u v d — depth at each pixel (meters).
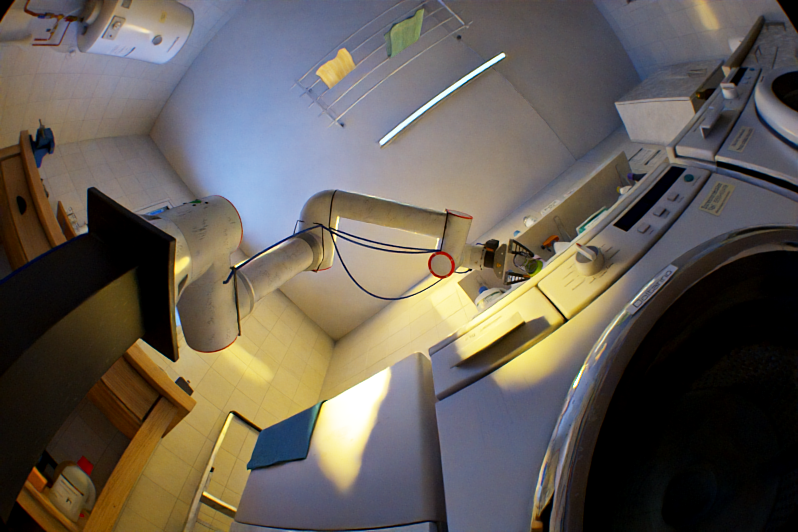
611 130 1.627
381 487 0.287
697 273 0.141
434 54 1.509
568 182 1.657
